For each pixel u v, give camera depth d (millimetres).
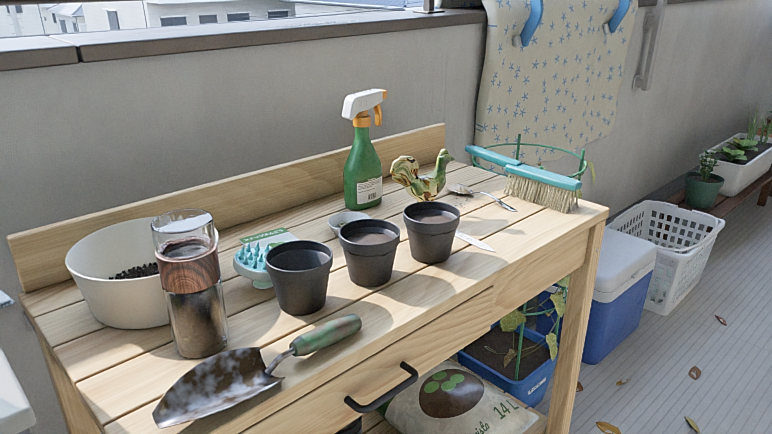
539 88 1910
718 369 1926
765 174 3119
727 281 2463
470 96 1736
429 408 1302
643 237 2596
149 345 734
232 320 786
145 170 1103
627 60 2401
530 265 1015
